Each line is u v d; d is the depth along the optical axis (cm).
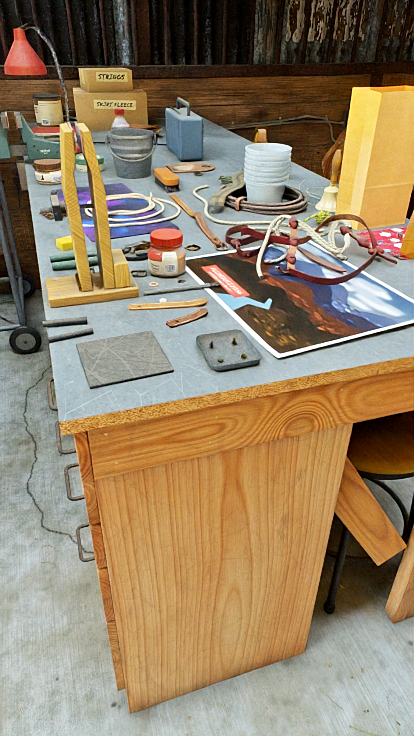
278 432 85.7
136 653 111.7
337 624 144.0
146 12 266.8
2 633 141.1
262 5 283.6
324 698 128.5
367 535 119.6
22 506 177.5
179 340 87.0
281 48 298.9
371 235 116.4
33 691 129.2
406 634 142.1
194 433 79.8
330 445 94.8
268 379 77.7
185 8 273.6
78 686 130.2
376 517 116.7
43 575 155.6
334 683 131.4
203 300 98.1
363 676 132.9
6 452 199.6
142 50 275.0
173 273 107.6
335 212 141.2
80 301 97.1
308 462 95.4
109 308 96.5
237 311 95.8
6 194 286.9
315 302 99.2
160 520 91.1
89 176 91.1
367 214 133.2
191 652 118.8
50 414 219.1
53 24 259.7
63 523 171.6
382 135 123.1
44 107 247.7
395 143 125.7
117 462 78.0
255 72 293.4
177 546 96.6
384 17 301.6
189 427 78.8
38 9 255.7
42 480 187.6
